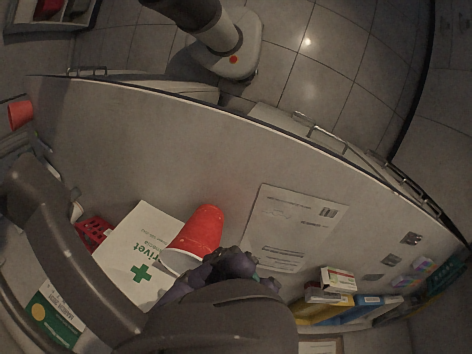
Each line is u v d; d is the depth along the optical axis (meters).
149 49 0.933
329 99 0.876
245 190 0.245
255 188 0.240
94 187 0.341
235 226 0.284
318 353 0.325
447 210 0.309
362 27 0.569
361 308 0.383
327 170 0.203
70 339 0.168
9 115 0.216
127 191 0.310
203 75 0.978
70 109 0.248
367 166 0.439
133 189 0.302
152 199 0.300
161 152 0.246
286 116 0.689
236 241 0.303
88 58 1.012
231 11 0.558
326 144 0.439
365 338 0.353
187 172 0.252
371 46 0.615
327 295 0.294
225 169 0.236
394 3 0.341
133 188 0.300
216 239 0.219
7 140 0.583
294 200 0.234
